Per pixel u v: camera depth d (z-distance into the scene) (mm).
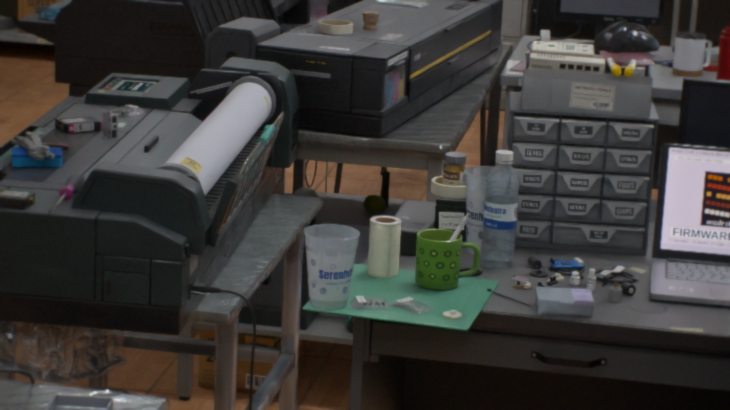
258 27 4740
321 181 7211
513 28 8437
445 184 3810
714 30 8839
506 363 3446
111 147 3989
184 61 5315
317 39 4789
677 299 3493
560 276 3607
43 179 3711
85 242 3481
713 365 3377
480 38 5396
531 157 3745
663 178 3715
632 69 3674
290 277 4513
